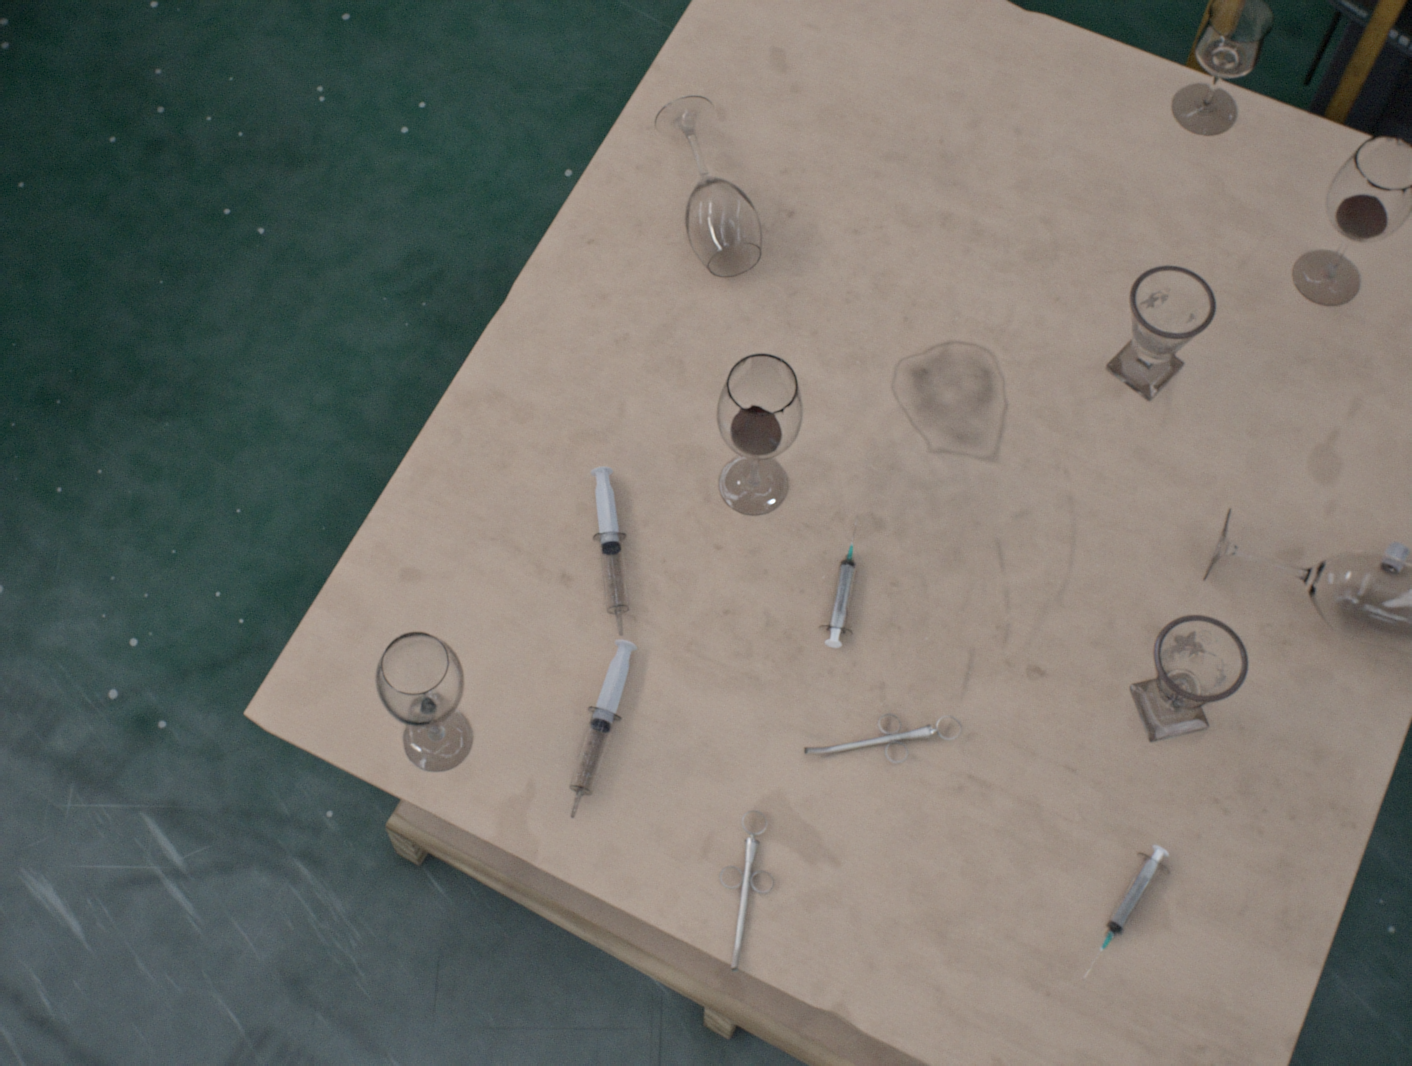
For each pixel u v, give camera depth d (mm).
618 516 2111
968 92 2351
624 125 2341
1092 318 2208
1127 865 1930
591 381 2186
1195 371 2175
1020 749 1985
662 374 2188
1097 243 2252
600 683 2027
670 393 2177
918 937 1903
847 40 2390
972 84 2356
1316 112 2884
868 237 2263
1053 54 2373
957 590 2064
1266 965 1884
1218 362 2179
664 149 2324
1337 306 2208
